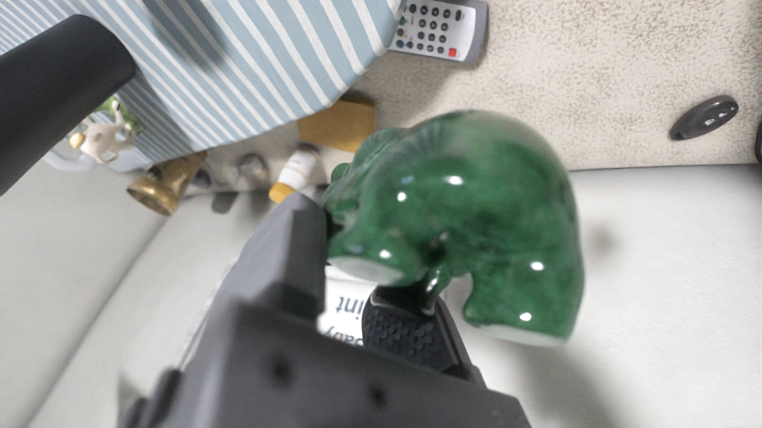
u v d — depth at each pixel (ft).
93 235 2.156
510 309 0.202
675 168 1.005
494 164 0.177
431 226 0.205
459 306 1.052
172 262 2.125
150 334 1.700
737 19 0.562
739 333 0.651
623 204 1.017
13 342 1.668
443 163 0.182
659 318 0.766
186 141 1.142
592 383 0.749
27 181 1.762
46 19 0.735
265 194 2.138
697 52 0.655
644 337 0.757
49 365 1.841
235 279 0.242
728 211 0.834
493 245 0.216
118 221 2.325
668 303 0.776
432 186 0.184
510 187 0.171
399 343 0.343
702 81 0.706
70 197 2.009
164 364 1.485
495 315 0.209
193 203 2.628
